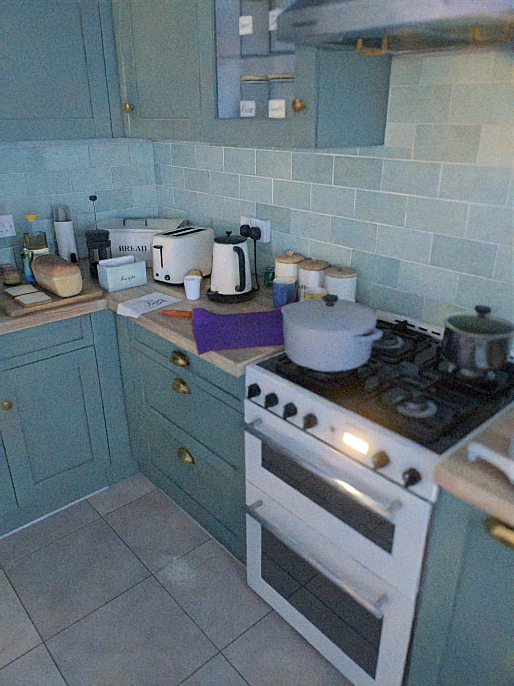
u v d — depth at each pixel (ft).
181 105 5.871
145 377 6.574
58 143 7.414
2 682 5.088
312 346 4.254
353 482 4.070
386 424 3.855
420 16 3.078
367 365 4.753
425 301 5.405
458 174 4.785
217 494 5.985
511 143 4.378
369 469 3.917
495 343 4.226
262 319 5.725
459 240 4.950
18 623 5.675
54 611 5.811
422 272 5.338
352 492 3.834
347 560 4.387
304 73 4.455
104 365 6.816
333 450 4.144
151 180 8.547
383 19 3.253
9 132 6.004
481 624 3.619
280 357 4.802
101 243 6.959
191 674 5.162
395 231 5.447
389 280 5.669
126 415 7.304
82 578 6.222
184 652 5.365
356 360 4.342
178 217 8.385
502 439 3.624
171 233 6.976
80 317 6.393
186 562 6.438
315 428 4.266
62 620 5.708
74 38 6.186
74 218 7.888
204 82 5.439
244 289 6.043
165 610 5.818
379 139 5.198
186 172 7.897
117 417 7.200
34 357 6.152
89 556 6.530
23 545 6.698
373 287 5.855
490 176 4.578
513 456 3.394
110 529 6.953
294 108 4.506
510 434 3.680
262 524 4.869
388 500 3.838
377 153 5.357
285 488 4.780
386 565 4.044
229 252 6.039
